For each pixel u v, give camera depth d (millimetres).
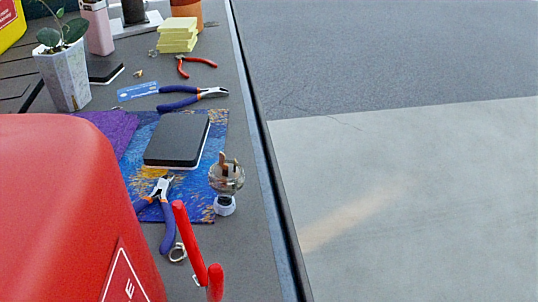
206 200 466
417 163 1791
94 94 707
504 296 1129
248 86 721
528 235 1347
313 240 1438
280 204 466
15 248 139
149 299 268
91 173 201
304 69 2653
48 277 144
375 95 2342
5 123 216
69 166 190
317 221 1519
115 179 231
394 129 2034
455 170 1733
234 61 803
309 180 1724
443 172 1726
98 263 191
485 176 1681
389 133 2005
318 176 1744
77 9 1255
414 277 1260
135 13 983
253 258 396
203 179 498
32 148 188
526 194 1551
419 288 1218
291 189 1679
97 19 799
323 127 2066
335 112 2187
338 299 1213
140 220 438
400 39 3141
